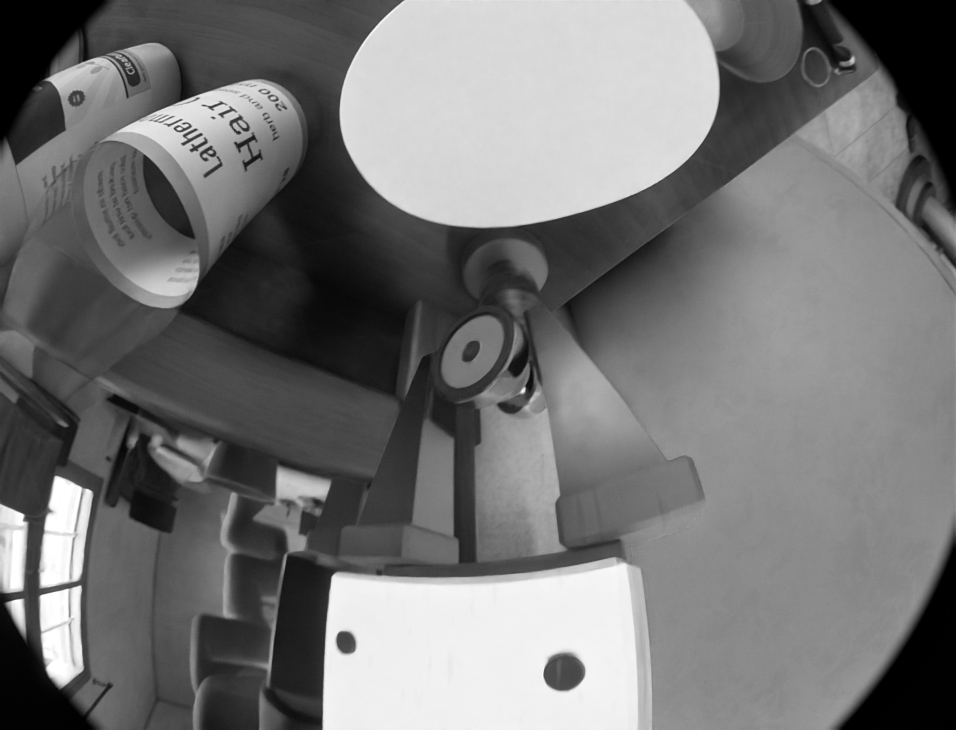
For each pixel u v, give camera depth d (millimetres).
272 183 78
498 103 59
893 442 76
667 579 230
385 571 74
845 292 144
